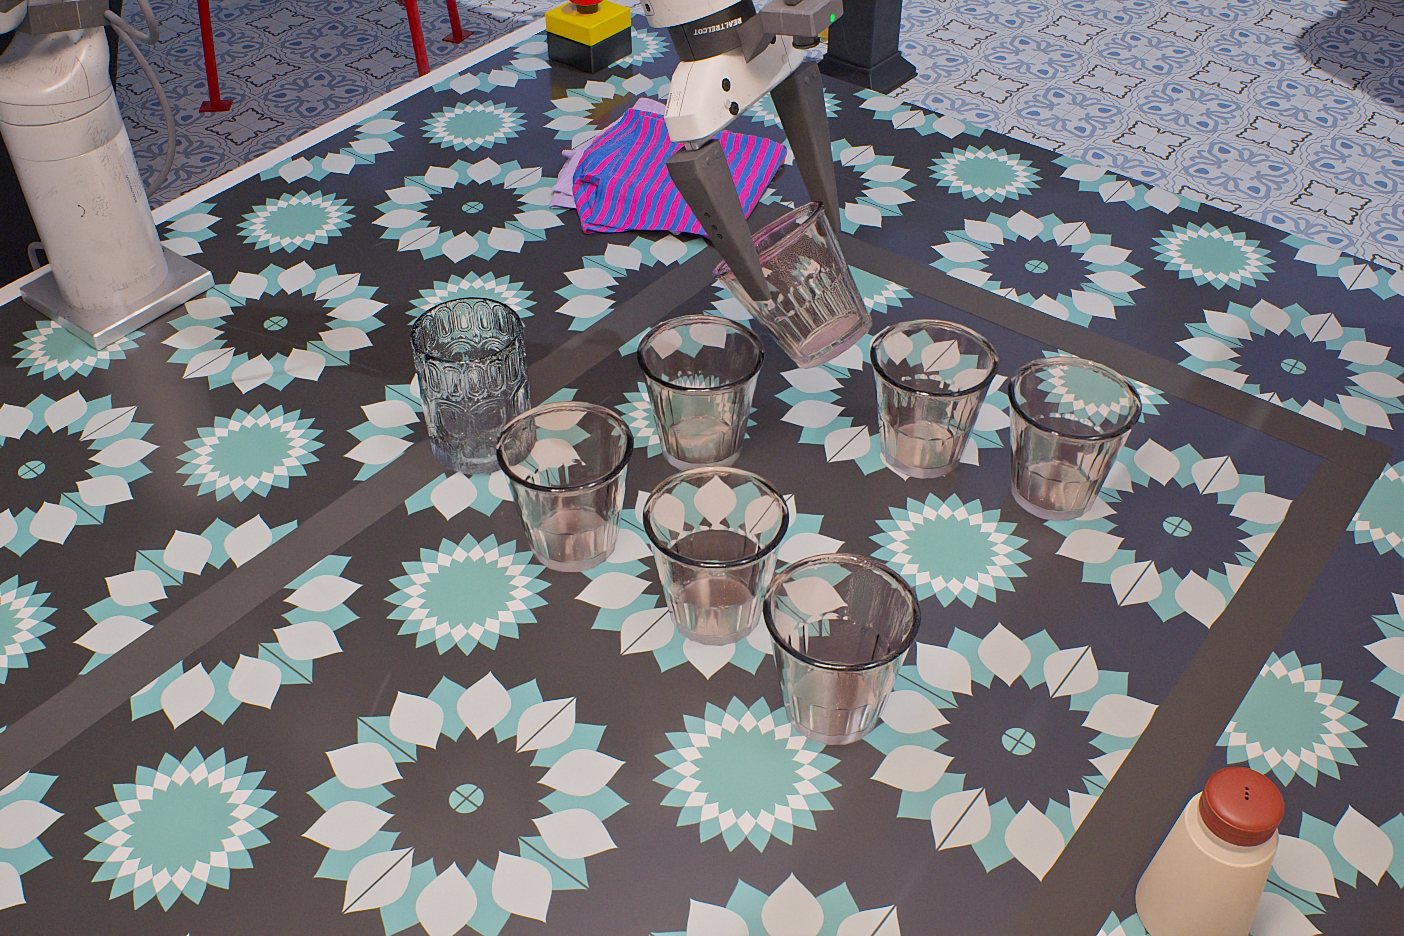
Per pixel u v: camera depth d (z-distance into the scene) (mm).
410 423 1033
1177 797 777
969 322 1124
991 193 1278
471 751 806
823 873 743
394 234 1233
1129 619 879
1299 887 732
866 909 727
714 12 794
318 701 835
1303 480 977
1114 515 952
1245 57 3202
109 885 739
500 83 1458
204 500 971
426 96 1437
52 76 998
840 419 1032
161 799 781
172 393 1064
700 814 773
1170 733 811
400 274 1185
